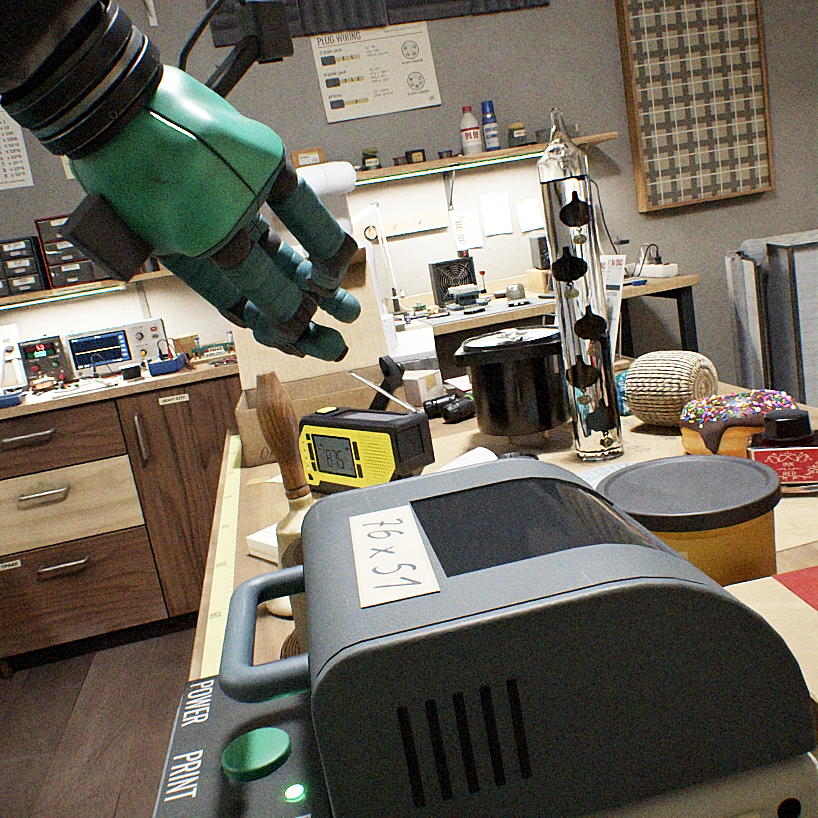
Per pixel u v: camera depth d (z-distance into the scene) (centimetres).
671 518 40.1
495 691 19.4
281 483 88.8
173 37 283.8
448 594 20.7
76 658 255.4
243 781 24.2
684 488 43.8
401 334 236.2
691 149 322.2
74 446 240.5
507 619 19.1
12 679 248.7
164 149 32.0
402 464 71.8
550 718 19.7
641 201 323.4
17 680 247.5
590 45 314.0
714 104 321.3
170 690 226.2
